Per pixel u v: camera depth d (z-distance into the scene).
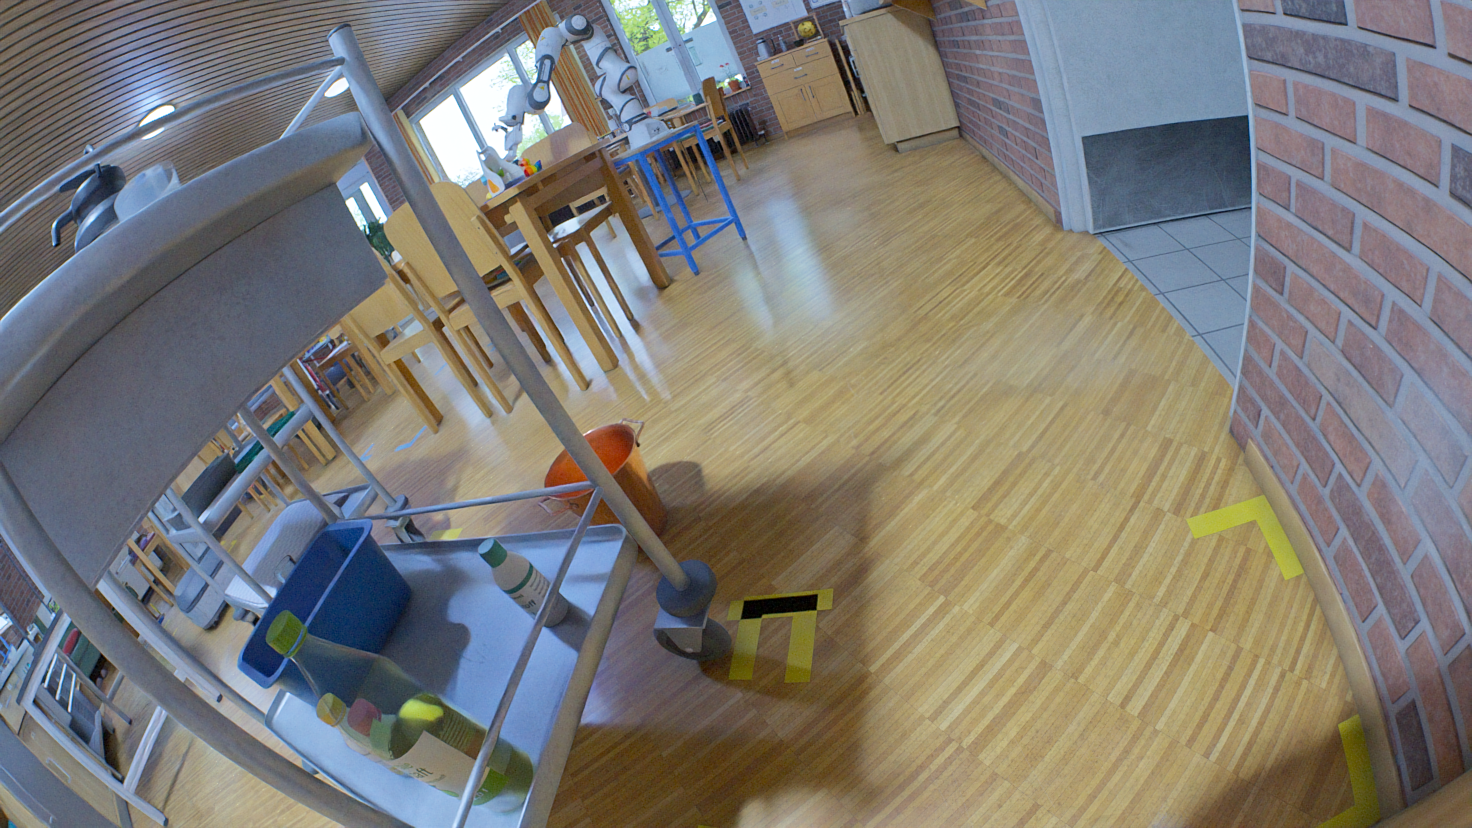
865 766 0.583
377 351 1.926
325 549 0.737
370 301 1.719
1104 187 1.304
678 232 2.291
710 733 0.699
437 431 2.175
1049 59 1.162
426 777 0.321
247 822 0.648
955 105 2.722
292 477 0.769
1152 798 0.386
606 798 0.648
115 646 0.109
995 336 1.209
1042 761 0.494
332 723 0.382
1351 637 0.333
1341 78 0.236
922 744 0.579
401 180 0.389
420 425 2.379
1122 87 1.111
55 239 0.255
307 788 0.190
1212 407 0.768
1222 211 1.232
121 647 0.113
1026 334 1.168
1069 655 0.588
